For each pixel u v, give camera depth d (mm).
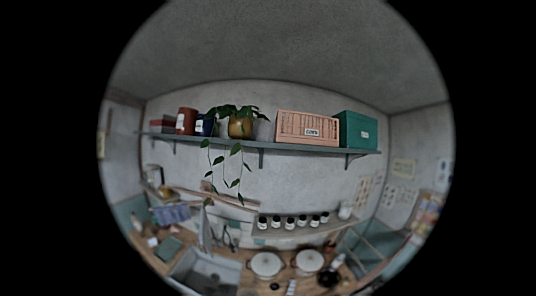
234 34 231
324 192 616
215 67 429
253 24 194
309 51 322
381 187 663
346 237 629
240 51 339
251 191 587
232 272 333
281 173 601
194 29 138
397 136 563
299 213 603
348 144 407
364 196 639
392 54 122
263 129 600
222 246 505
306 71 476
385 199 574
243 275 262
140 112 451
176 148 555
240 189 583
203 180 567
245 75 551
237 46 303
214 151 578
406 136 443
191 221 532
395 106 462
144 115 511
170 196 450
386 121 680
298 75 527
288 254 523
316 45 277
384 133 672
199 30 154
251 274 285
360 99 616
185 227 519
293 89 616
